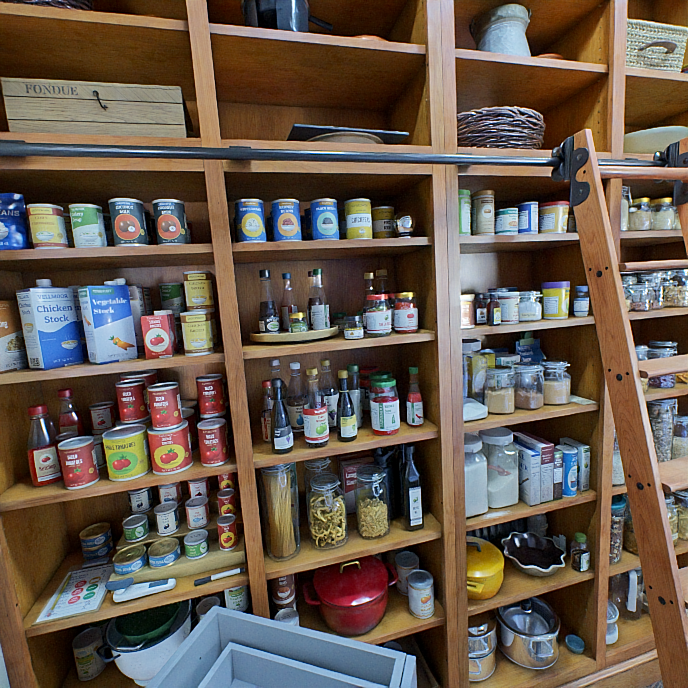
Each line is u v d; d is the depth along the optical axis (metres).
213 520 1.265
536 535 1.627
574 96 1.362
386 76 1.166
